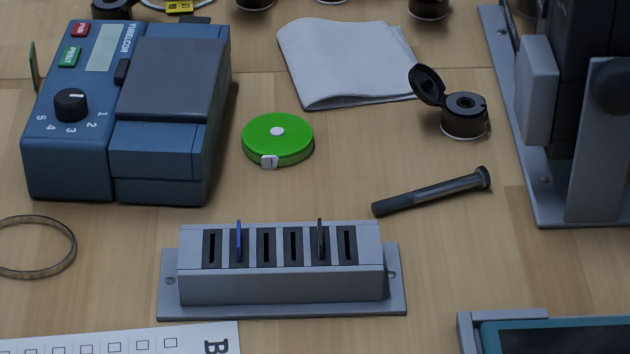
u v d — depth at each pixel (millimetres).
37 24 953
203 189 769
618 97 676
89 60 821
